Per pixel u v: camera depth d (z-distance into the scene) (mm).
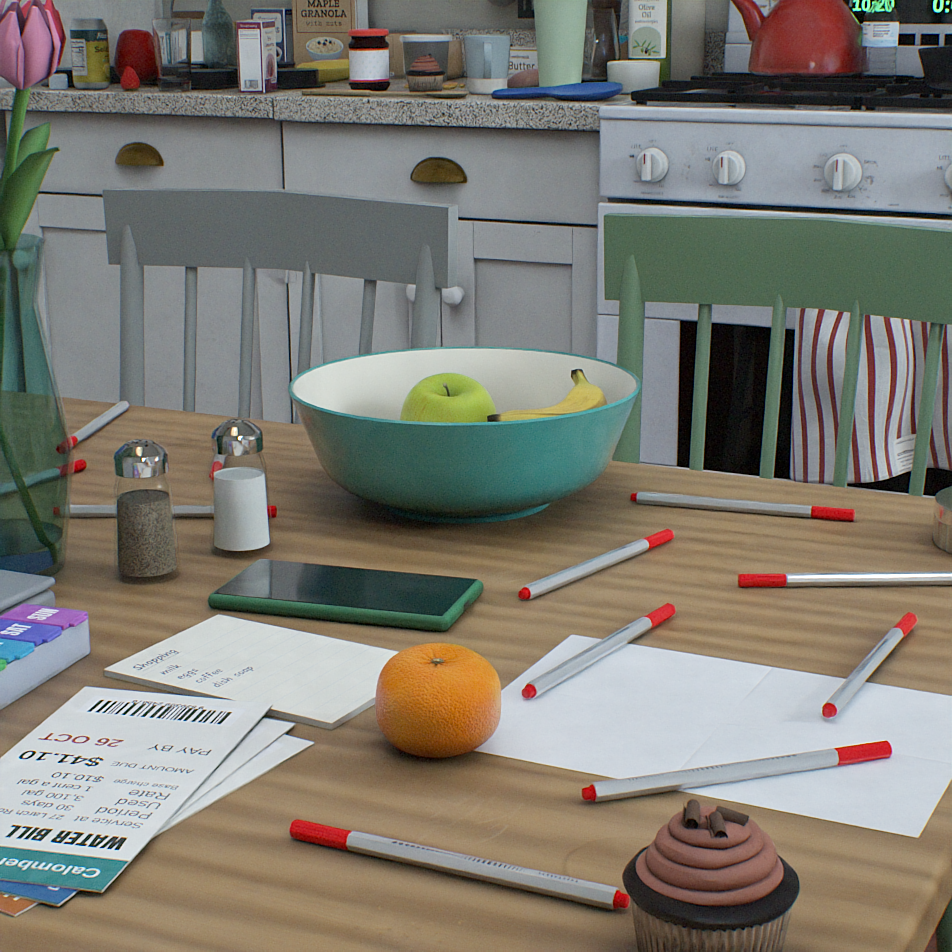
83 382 3432
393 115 2961
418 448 1193
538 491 1224
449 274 1797
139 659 1006
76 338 3413
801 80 2920
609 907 740
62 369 3447
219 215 1905
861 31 2972
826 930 725
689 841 678
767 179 2669
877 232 1601
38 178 1058
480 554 1193
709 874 671
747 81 2960
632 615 1078
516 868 759
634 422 1727
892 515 1269
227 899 753
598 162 2848
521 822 819
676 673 989
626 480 1362
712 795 843
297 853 792
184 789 845
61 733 908
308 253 1872
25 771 866
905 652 1016
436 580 1113
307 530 1248
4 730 924
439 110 2922
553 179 2889
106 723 919
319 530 1248
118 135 3249
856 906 743
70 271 3381
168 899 754
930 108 2825
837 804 833
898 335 2523
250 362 1922
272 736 907
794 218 1641
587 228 2884
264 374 3233
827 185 2632
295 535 1237
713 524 1253
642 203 2799
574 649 1025
